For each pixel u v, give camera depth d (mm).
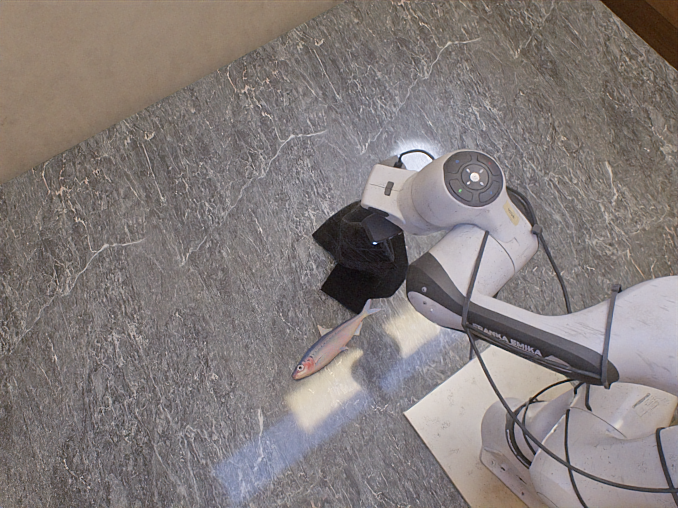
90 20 1061
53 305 1133
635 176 1282
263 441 1054
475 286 597
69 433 1048
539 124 1324
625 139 1316
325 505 1018
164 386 1083
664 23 2305
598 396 734
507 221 605
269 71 1353
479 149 1294
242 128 1294
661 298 472
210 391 1083
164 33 1202
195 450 1044
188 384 1086
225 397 1080
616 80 1375
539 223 1232
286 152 1275
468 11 1438
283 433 1060
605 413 712
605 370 481
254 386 1089
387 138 1297
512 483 1020
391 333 1134
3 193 1217
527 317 537
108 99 1262
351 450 1053
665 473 593
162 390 1081
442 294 593
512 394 1085
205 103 1315
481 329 573
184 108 1308
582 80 1372
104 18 1076
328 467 1041
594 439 685
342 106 1324
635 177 1281
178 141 1276
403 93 1343
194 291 1152
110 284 1152
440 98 1341
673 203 1260
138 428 1055
